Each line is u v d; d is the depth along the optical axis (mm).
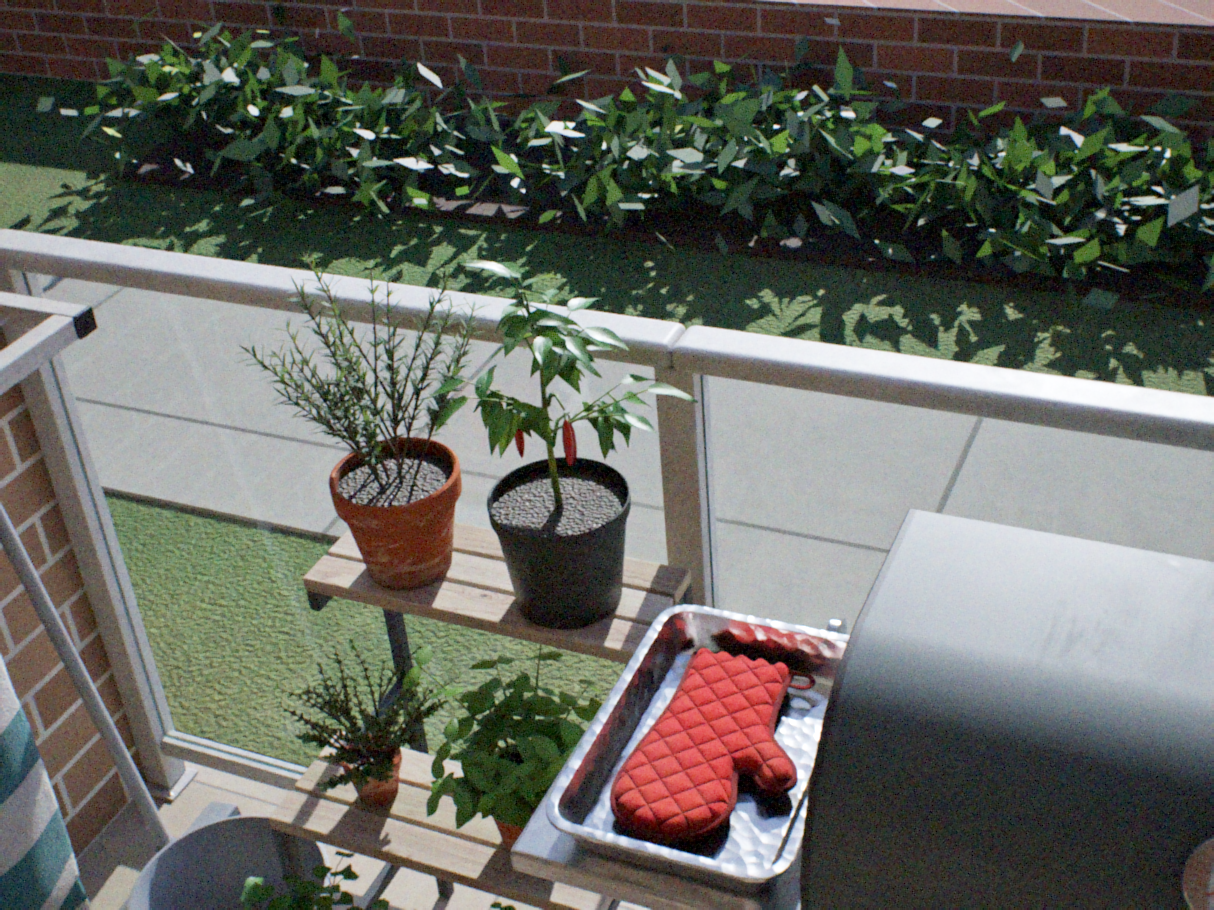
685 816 1394
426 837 1963
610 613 1885
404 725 2015
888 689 1228
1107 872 1140
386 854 1948
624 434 1751
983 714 1199
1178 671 1201
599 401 1783
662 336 1828
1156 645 1227
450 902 2496
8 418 2330
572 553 1792
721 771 1438
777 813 1427
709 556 1988
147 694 2651
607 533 1795
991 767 1179
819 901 1249
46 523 2438
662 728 1489
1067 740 1172
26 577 2211
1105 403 1635
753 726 1482
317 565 2017
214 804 2567
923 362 1733
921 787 1193
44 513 2431
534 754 1829
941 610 1283
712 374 1802
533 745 1837
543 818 1447
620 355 1840
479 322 1903
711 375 1805
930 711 1211
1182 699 1178
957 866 1183
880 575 1327
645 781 1432
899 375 1714
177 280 2074
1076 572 1310
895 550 1355
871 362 1741
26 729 1812
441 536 1929
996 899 1176
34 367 1523
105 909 2540
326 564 2017
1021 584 1303
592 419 1769
